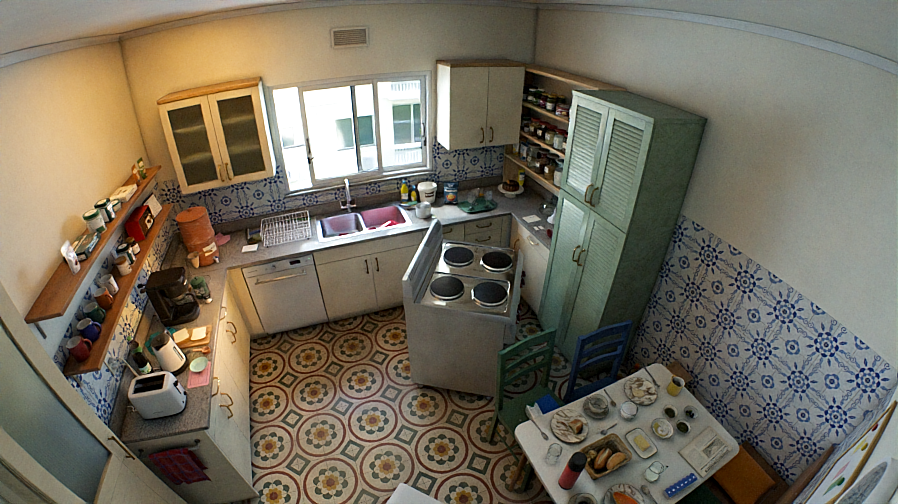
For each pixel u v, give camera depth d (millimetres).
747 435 2008
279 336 3382
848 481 687
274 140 2991
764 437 1883
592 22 2637
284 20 2527
